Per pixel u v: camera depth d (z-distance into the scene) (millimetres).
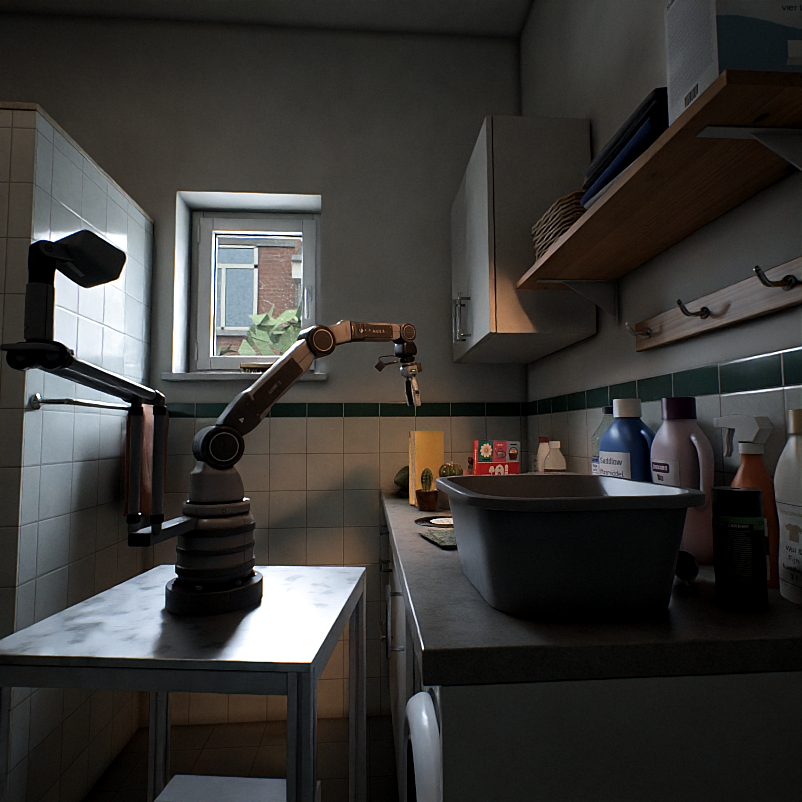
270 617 1024
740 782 549
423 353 2160
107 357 1734
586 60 1589
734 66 634
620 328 1379
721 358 987
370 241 2177
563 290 1504
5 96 2106
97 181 1673
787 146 704
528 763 534
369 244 2175
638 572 622
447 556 941
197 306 2288
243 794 1243
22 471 1306
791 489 672
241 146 2164
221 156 2155
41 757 1381
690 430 916
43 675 853
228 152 2158
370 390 2134
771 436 855
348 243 2169
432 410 2139
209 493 1093
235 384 2095
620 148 910
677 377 1113
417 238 2192
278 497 2069
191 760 1769
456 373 2165
